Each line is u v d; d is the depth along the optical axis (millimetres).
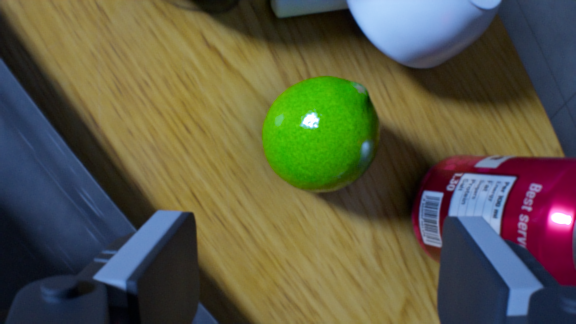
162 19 264
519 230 227
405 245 316
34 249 239
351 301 303
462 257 91
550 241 212
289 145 242
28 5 240
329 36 297
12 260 236
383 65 309
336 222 299
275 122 248
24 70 240
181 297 98
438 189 287
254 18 281
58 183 238
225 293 277
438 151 324
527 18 1603
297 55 290
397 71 313
